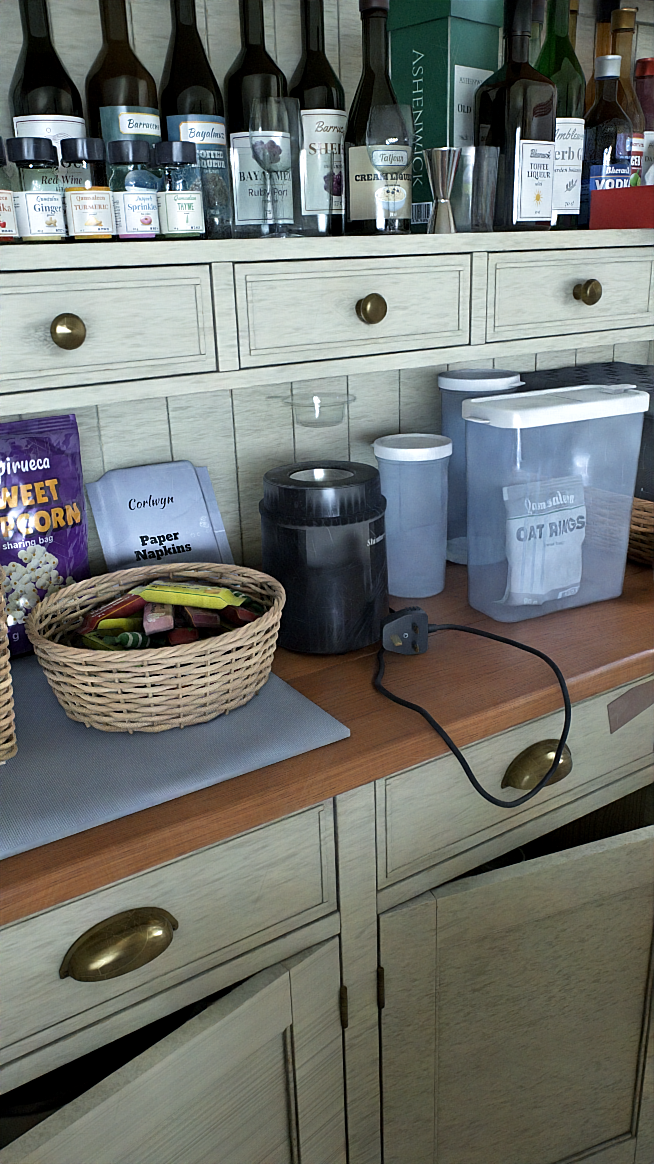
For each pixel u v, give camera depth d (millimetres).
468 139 1164
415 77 1150
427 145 1164
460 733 870
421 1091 1029
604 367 1438
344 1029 944
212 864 792
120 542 1122
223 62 1093
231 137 1072
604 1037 1128
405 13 1132
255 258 879
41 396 806
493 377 1212
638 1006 1132
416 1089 1025
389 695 904
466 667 977
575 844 1319
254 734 839
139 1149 784
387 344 990
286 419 1274
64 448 1023
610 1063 1149
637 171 1299
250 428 1248
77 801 745
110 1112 740
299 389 1272
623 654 995
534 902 998
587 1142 1184
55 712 896
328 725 851
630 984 1113
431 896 950
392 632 998
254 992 834
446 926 962
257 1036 848
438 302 1011
